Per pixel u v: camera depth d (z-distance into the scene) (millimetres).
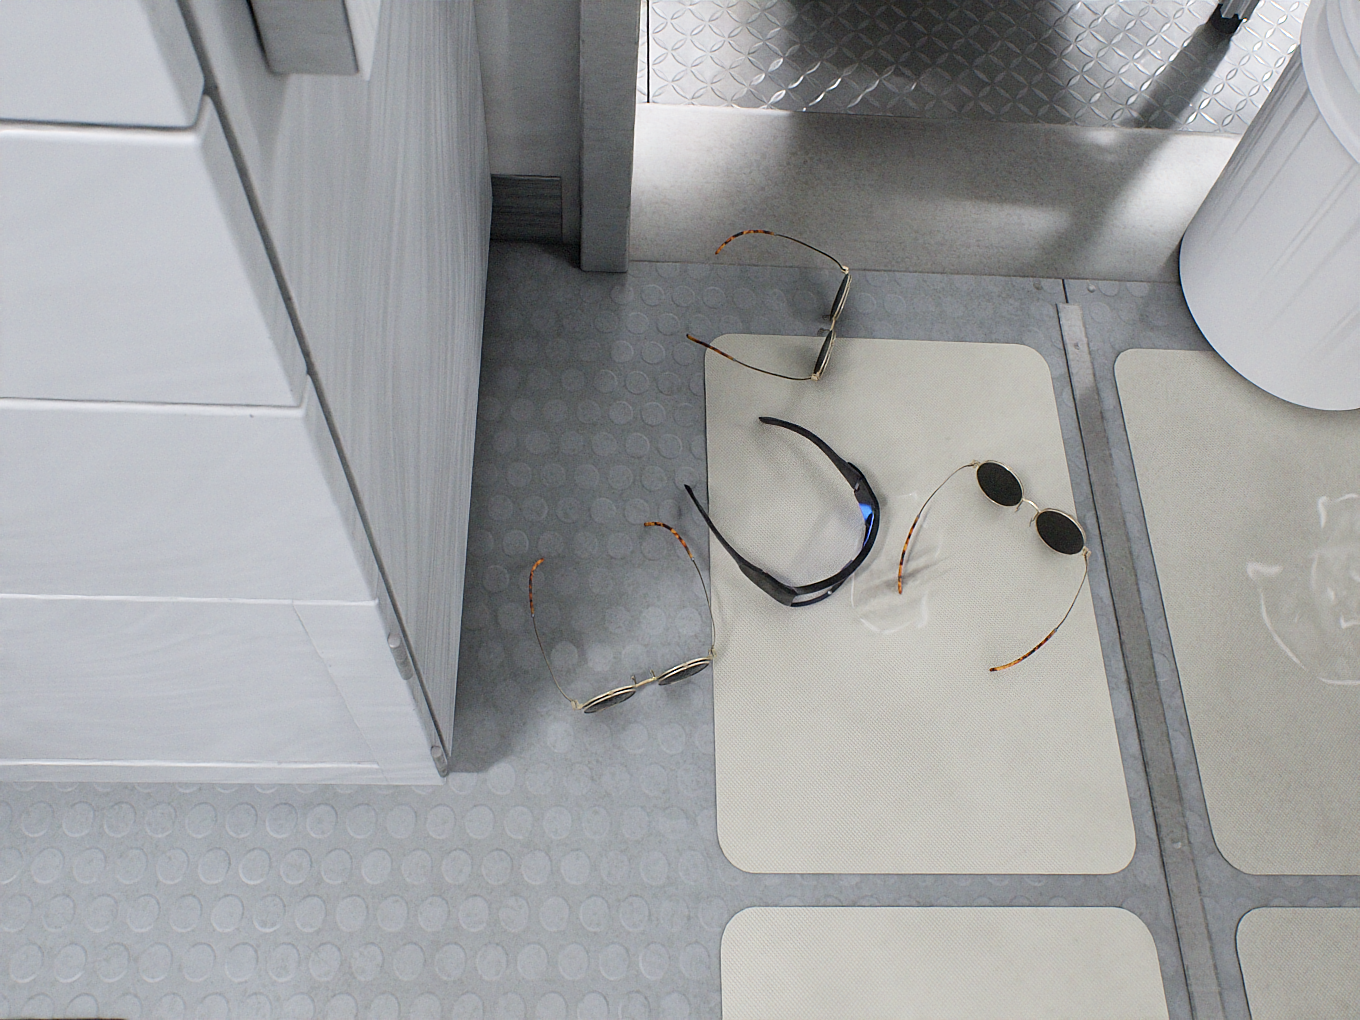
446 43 764
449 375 814
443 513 798
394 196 584
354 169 488
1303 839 950
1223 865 937
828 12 1345
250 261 352
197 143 308
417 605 688
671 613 999
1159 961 900
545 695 959
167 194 323
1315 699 1005
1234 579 1052
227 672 660
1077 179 1253
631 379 1102
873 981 877
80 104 295
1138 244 1219
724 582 1014
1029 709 982
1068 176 1254
